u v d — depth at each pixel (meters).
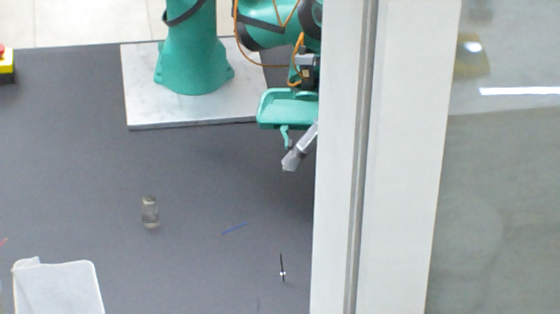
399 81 1.193
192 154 2.693
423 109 1.218
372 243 1.317
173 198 2.576
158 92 2.843
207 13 2.736
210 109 2.794
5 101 2.837
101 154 2.689
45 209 2.544
